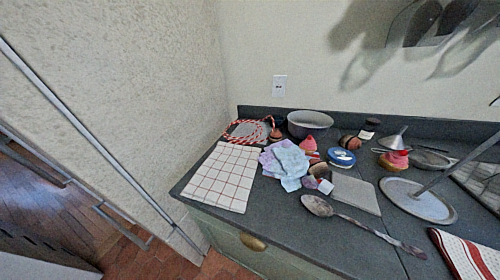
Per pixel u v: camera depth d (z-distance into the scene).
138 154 0.361
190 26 0.450
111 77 0.281
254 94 0.743
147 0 0.318
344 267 0.237
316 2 0.452
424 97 0.477
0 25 0.169
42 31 0.197
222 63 0.714
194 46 0.483
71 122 0.246
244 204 0.348
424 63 0.432
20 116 0.192
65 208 1.379
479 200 0.307
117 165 0.328
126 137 0.327
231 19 0.582
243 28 0.583
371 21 0.428
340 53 0.502
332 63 0.529
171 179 0.489
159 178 0.438
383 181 0.367
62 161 0.238
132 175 0.357
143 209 0.403
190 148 0.559
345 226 0.291
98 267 0.944
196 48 0.493
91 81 0.254
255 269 0.717
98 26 0.250
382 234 0.267
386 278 0.221
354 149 0.478
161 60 0.376
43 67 0.203
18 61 0.189
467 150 0.451
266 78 0.666
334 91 0.581
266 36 0.566
